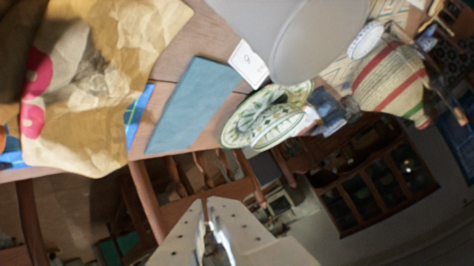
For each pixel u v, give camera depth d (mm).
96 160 174
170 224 403
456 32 407
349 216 2402
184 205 450
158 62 176
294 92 378
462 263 1055
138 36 129
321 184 2920
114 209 2499
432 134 1739
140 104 208
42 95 93
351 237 2650
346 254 2715
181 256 66
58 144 126
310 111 541
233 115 316
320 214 2990
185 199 460
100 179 1642
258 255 53
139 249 1790
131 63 146
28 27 65
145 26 126
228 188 574
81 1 69
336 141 2297
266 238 71
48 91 95
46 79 86
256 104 352
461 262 1079
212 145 436
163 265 61
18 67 73
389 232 2234
